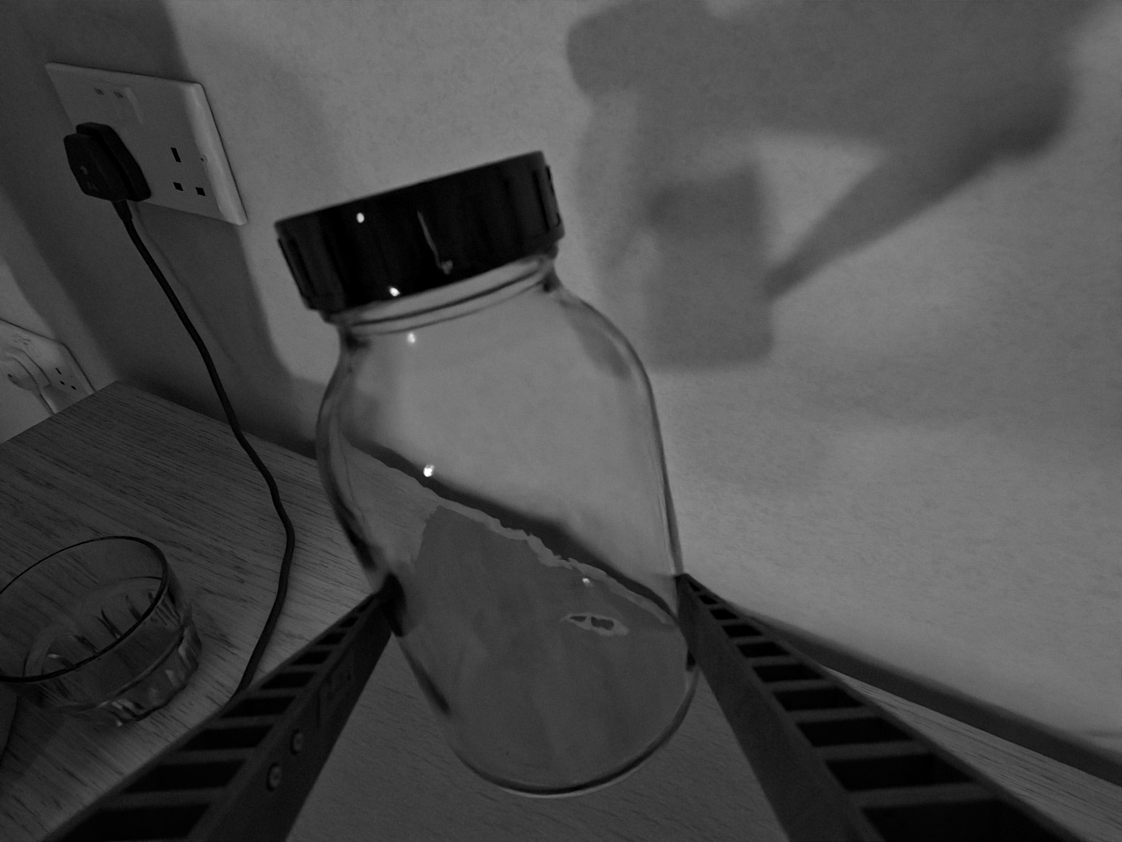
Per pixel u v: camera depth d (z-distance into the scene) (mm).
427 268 95
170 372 589
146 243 470
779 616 401
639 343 318
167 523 457
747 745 96
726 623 116
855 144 221
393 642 383
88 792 314
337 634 123
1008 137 200
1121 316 216
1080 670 318
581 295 316
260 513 466
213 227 420
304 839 299
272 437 575
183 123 359
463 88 276
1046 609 305
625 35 233
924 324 248
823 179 232
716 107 234
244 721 90
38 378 718
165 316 527
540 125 270
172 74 351
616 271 298
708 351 302
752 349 290
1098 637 301
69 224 505
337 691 108
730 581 402
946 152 210
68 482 489
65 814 306
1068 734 349
